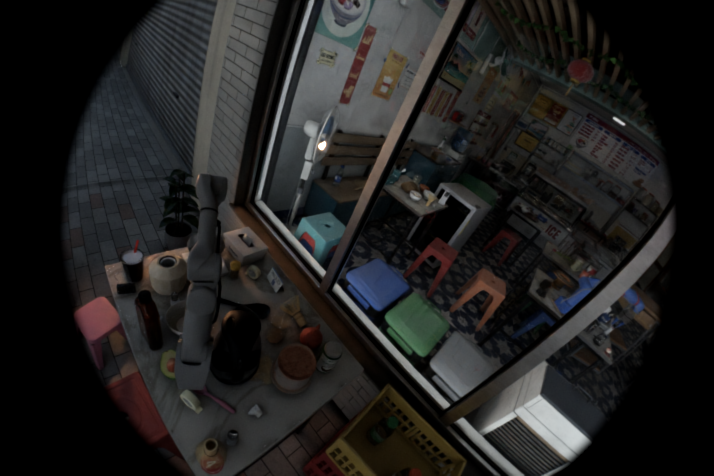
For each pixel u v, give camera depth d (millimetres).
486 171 5481
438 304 2602
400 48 2329
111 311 1155
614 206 5700
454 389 1290
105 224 1730
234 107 1583
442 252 2507
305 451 1239
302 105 2019
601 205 5879
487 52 3435
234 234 1115
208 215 607
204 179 651
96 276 1424
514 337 2588
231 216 1860
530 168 6437
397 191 2456
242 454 605
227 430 635
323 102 2141
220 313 892
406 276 2693
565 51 2477
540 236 5112
